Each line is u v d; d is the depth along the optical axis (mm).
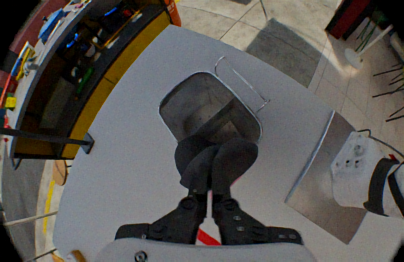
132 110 377
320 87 1009
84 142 365
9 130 126
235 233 56
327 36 1052
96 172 370
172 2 869
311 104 313
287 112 319
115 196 352
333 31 986
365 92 926
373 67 924
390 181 116
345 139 275
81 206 366
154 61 391
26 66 250
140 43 723
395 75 840
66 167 790
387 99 859
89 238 348
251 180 312
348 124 278
